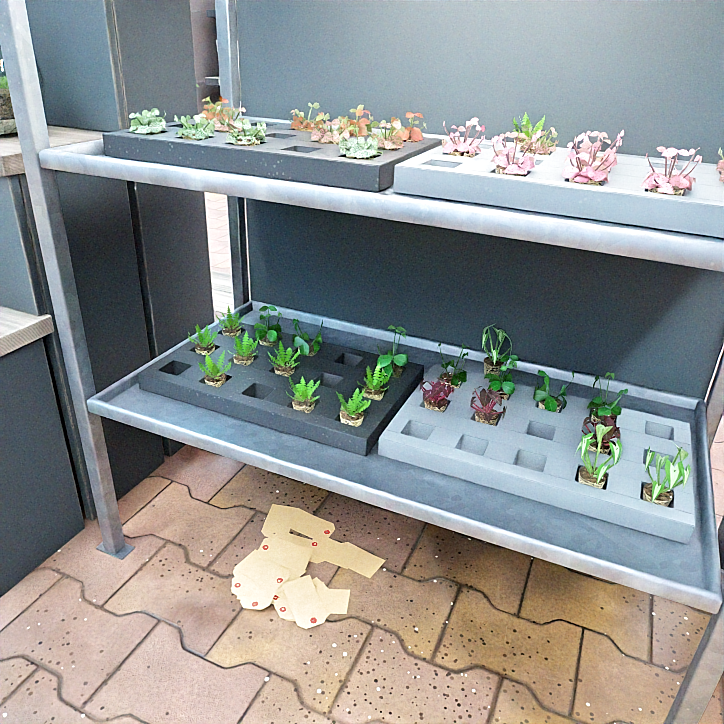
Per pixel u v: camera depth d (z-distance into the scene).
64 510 1.070
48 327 0.944
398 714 0.839
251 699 0.851
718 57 0.803
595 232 0.534
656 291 0.956
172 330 1.236
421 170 0.669
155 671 0.882
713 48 0.801
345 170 0.691
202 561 1.070
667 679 0.899
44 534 1.039
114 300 1.072
